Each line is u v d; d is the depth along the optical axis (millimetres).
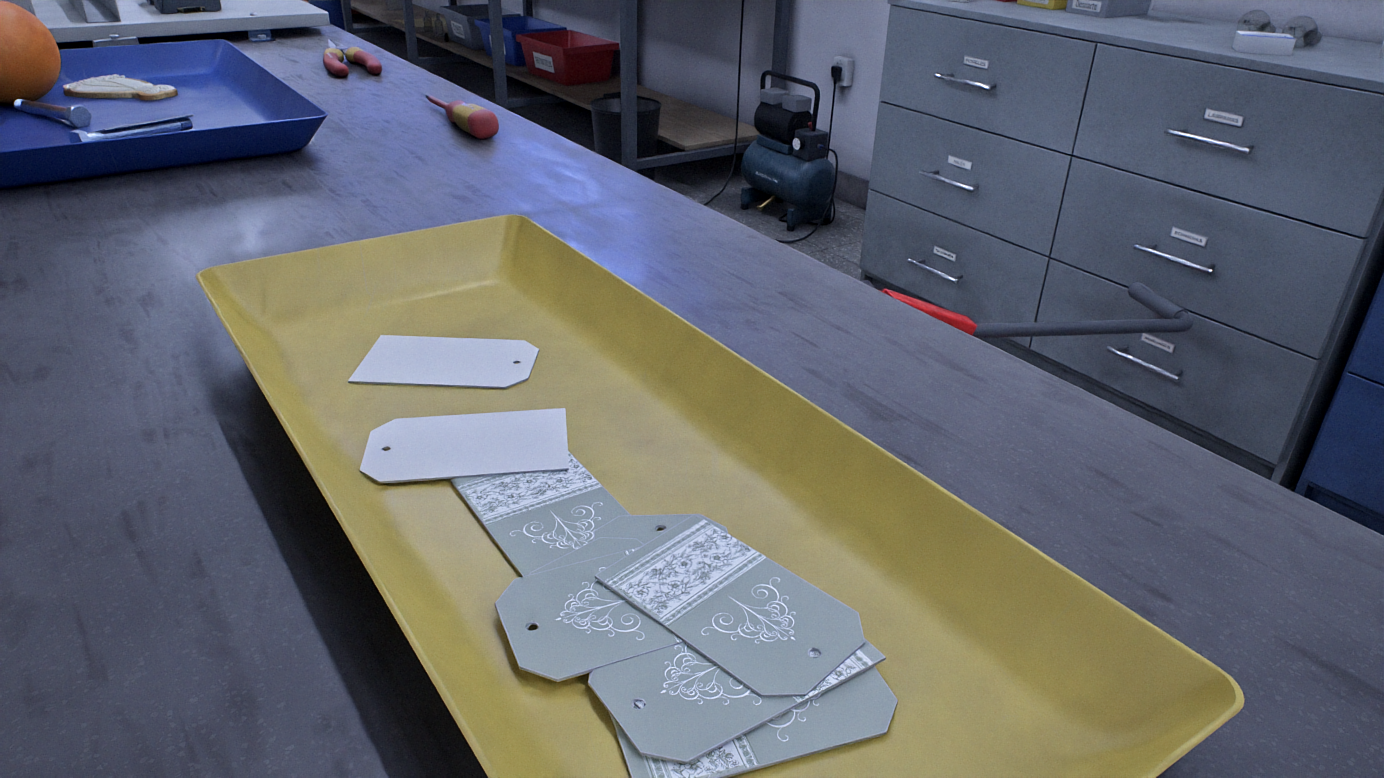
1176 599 368
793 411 428
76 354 518
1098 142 2020
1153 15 2205
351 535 333
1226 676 286
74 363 509
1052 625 326
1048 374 528
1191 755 304
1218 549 396
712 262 660
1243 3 2125
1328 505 1872
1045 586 330
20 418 460
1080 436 472
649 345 508
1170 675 297
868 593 362
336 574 368
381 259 586
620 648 326
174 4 1341
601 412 474
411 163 846
